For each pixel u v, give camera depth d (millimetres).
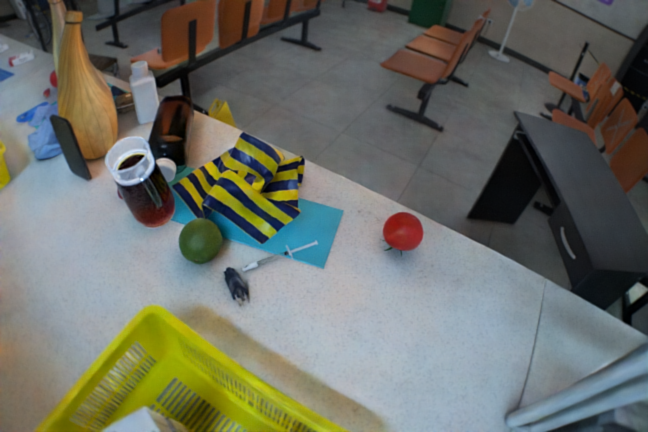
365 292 499
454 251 566
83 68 500
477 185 2249
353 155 2299
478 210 1965
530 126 1391
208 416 361
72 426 270
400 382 415
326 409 385
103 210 542
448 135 2609
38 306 406
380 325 467
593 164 1285
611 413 248
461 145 2541
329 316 468
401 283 515
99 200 555
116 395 329
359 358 433
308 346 437
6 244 461
